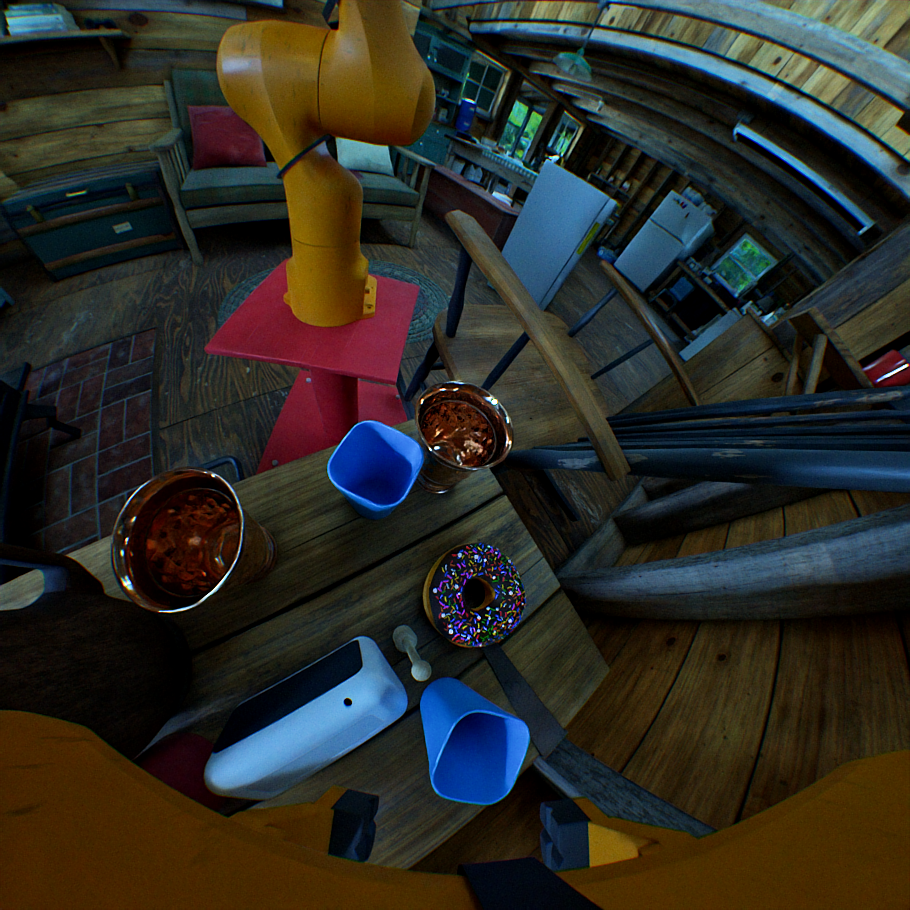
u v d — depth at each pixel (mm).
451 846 218
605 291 2790
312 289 347
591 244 4317
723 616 359
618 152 3277
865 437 145
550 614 275
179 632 146
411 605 235
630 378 1789
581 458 346
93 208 497
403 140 204
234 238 1101
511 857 179
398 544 257
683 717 255
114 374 588
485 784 119
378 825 130
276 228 1261
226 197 755
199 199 691
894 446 87
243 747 97
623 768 241
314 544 229
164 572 116
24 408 286
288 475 247
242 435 707
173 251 910
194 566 149
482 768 134
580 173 4032
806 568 230
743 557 315
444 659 221
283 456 718
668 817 101
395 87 144
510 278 314
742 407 368
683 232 2799
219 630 166
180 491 129
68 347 532
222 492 138
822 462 115
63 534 372
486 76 2284
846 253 1078
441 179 1681
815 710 135
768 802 99
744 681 236
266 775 94
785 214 1533
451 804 155
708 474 199
